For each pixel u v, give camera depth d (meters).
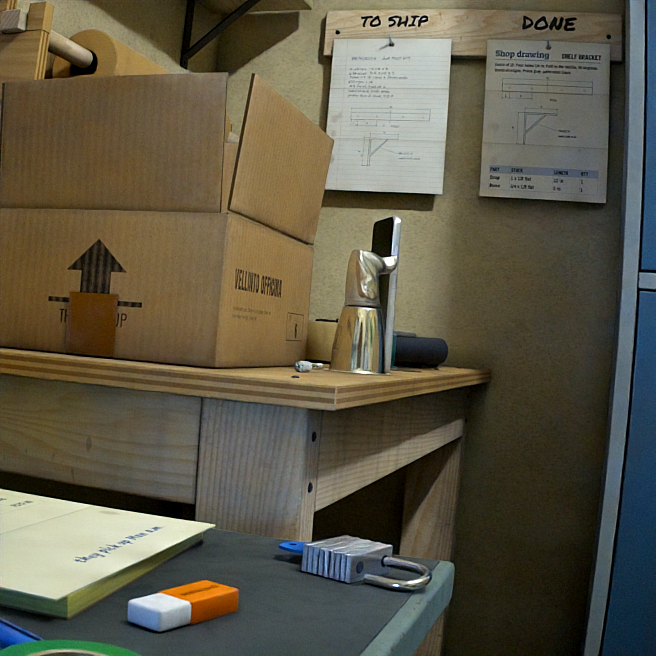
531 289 1.579
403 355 1.264
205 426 0.741
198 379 0.711
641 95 1.093
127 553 0.519
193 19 1.643
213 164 0.771
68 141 0.805
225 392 0.704
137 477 0.757
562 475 1.556
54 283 0.813
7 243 0.827
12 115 0.817
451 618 1.602
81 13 1.289
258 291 0.861
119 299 0.795
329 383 0.693
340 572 0.552
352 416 0.844
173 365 0.781
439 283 1.625
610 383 1.504
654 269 1.085
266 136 0.826
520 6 1.593
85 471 0.771
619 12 1.542
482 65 1.611
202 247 0.777
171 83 0.774
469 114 1.616
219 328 0.774
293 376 0.739
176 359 0.781
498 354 1.593
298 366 0.852
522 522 1.573
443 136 1.600
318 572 0.561
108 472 0.765
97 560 0.495
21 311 0.821
